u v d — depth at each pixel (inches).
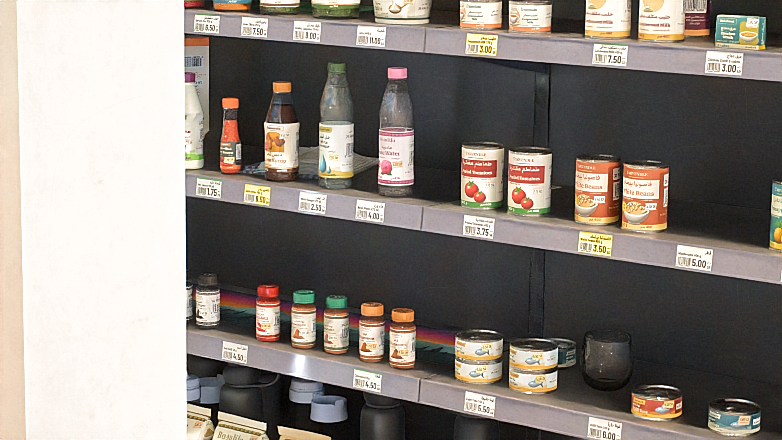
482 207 130.06
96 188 39.36
